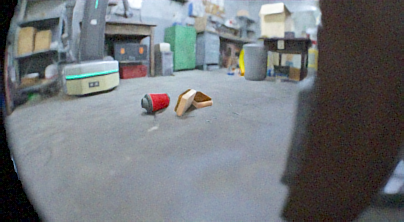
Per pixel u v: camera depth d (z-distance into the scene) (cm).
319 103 11.6
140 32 157.5
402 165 16.9
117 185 16.5
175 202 17.5
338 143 10.9
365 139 9.3
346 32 9.3
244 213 17.1
